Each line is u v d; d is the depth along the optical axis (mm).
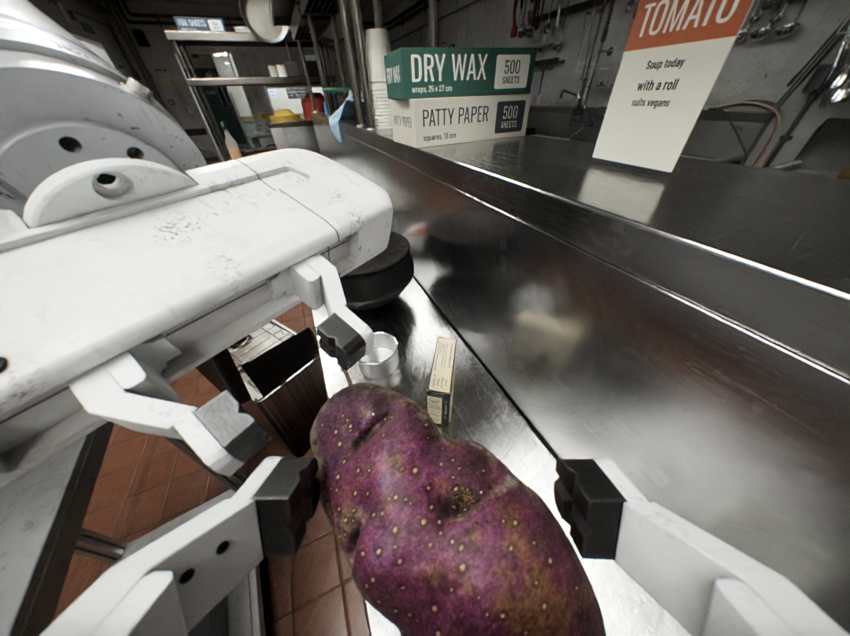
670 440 234
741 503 199
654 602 279
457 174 425
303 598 927
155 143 133
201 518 62
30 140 101
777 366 163
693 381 206
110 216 103
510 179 325
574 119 2848
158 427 76
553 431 383
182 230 106
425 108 499
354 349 105
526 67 530
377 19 810
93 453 503
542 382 375
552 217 282
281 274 119
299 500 74
